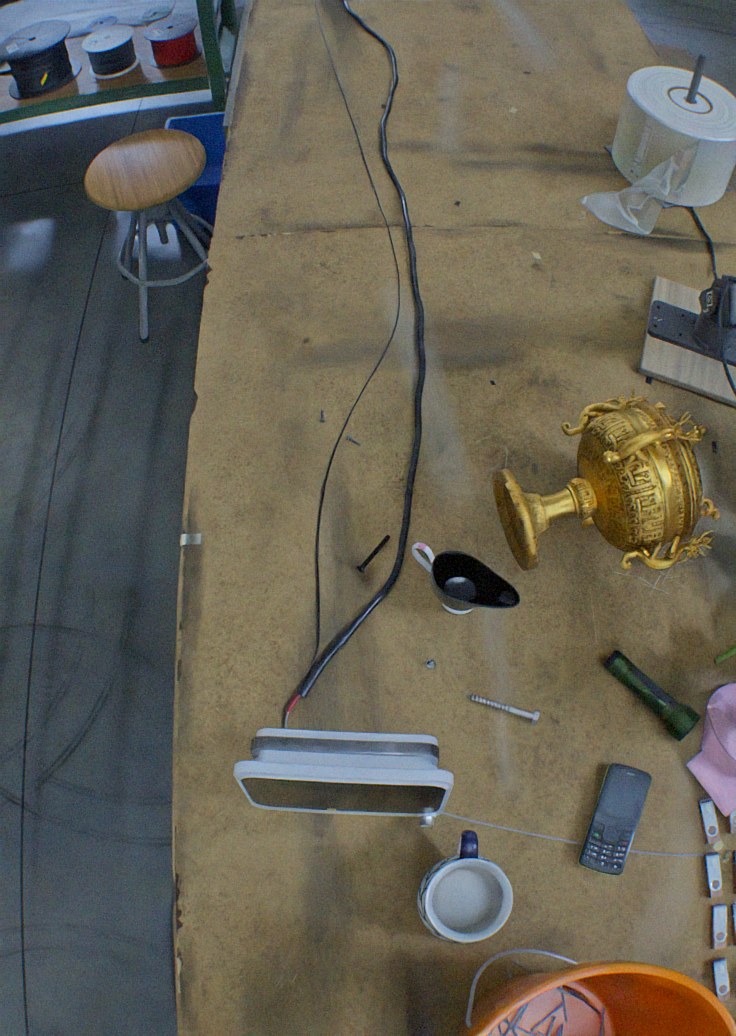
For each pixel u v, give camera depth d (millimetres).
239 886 813
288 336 1118
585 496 865
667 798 843
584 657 918
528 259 1179
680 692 895
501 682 908
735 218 1253
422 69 1435
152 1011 1478
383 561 973
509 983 705
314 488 1015
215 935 789
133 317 2259
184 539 988
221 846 832
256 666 920
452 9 1560
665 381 1077
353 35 1502
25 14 3253
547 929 786
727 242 1208
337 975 770
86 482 2028
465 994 757
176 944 783
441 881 805
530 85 1413
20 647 1839
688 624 931
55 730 1754
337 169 1291
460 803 850
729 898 786
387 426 1052
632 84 1154
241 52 1482
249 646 931
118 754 1732
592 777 858
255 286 1160
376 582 962
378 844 833
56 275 2351
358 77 1422
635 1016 673
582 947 774
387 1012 750
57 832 1651
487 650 924
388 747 735
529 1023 734
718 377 1067
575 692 900
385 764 753
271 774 713
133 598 1892
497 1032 731
